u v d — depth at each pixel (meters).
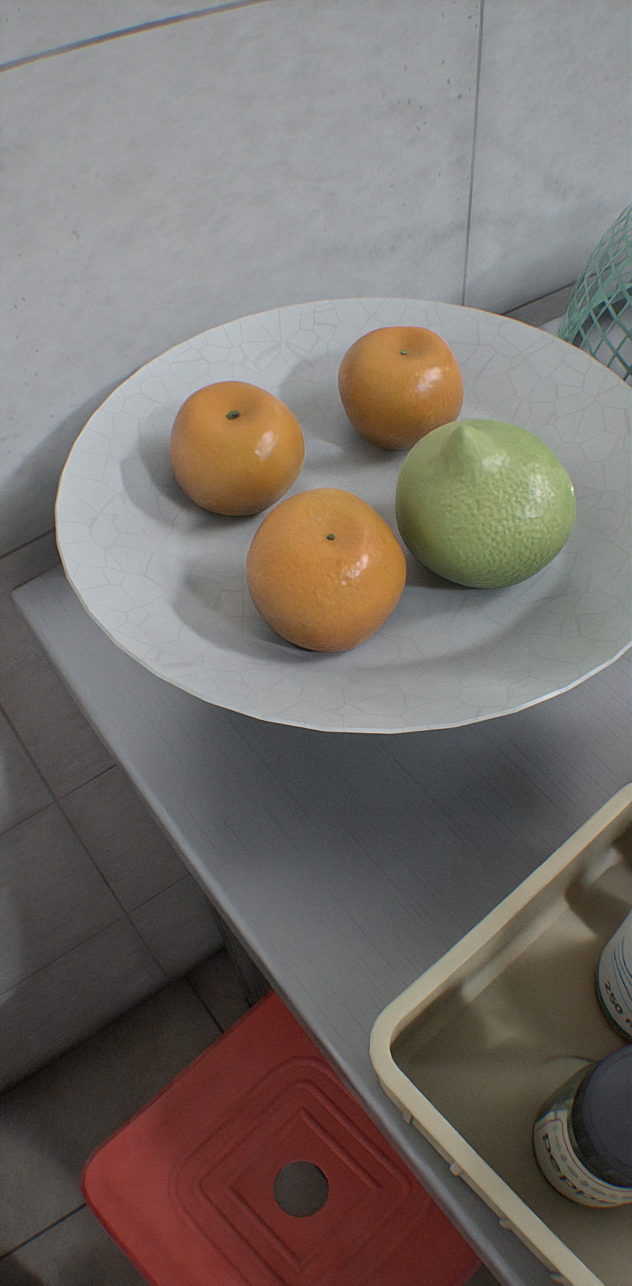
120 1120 0.959
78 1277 0.846
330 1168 0.542
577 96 0.522
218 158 0.410
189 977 1.068
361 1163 0.543
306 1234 0.515
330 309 0.446
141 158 0.386
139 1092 0.979
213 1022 1.031
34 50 0.324
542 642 0.319
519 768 0.389
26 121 0.342
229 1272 0.501
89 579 0.334
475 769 0.390
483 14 0.439
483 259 0.574
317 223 0.474
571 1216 0.270
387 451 0.414
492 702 0.290
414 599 0.354
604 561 0.345
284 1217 0.523
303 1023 0.330
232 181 0.424
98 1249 0.866
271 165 0.431
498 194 0.541
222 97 0.389
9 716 0.579
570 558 0.358
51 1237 0.874
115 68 0.349
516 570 0.326
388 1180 0.535
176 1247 0.512
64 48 0.330
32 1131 0.951
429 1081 0.304
